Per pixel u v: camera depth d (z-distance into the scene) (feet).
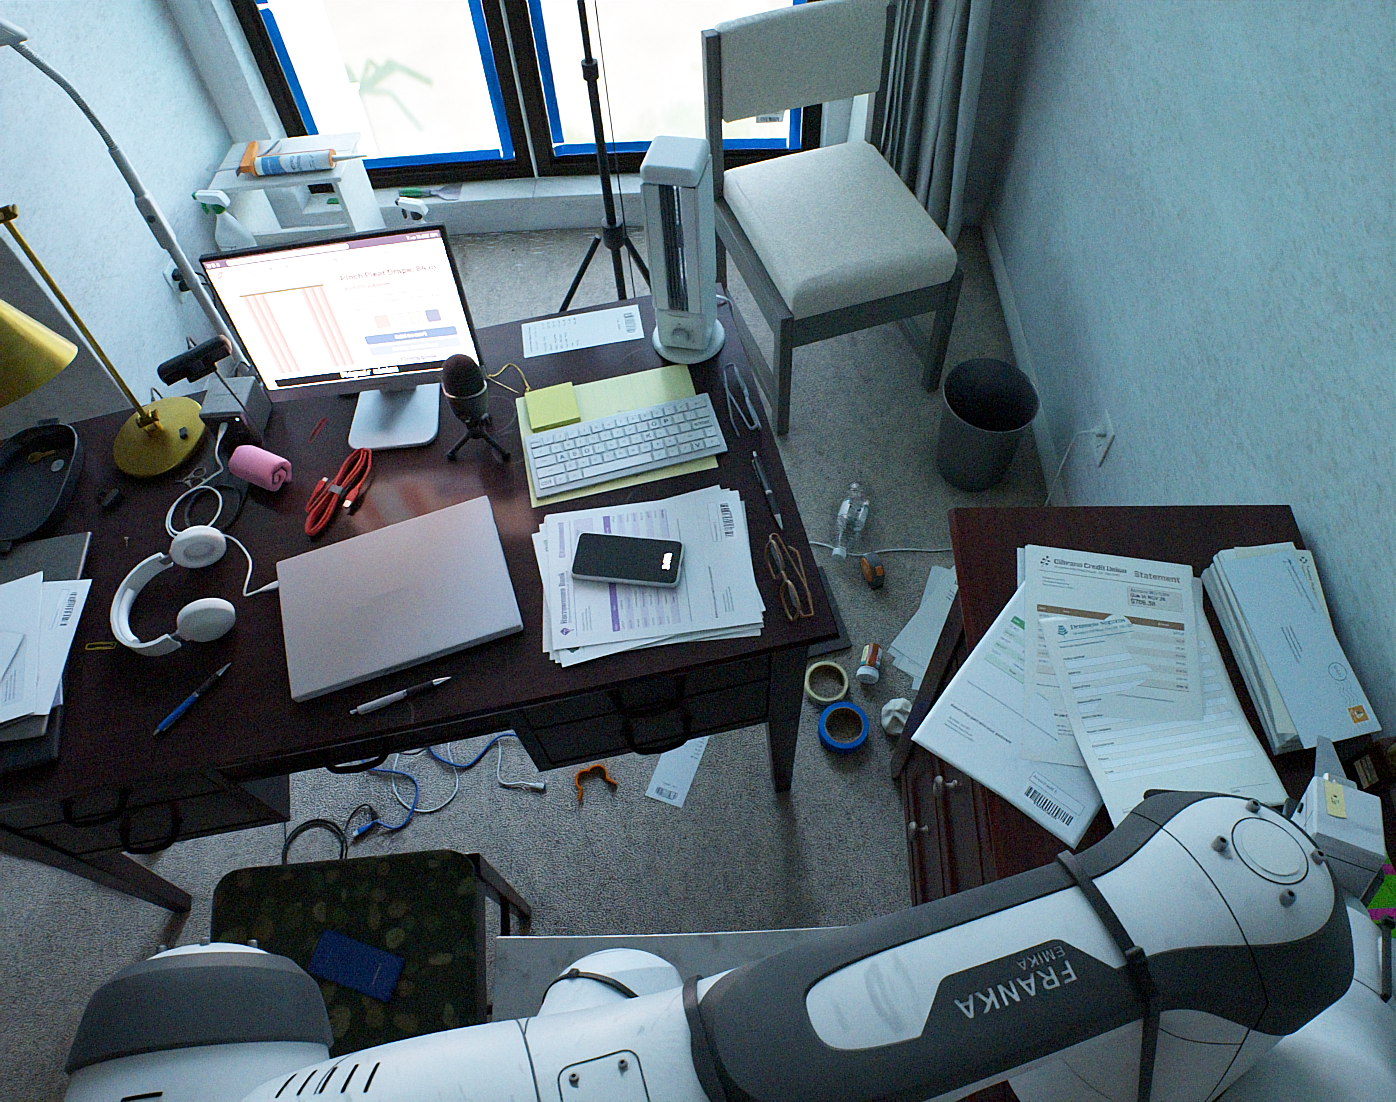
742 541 4.298
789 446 7.713
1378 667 3.320
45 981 5.460
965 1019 0.890
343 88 10.715
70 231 6.065
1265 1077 1.113
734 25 6.199
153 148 6.999
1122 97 5.566
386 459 4.628
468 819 6.083
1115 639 3.505
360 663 3.939
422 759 6.315
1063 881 1.024
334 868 4.453
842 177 7.164
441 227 3.785
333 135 8.009
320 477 4.579
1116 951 0.947
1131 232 5.604
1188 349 4.925
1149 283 5.389
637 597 4.151
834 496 7.434
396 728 3.859
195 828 4.601
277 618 4.144
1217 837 1.025
